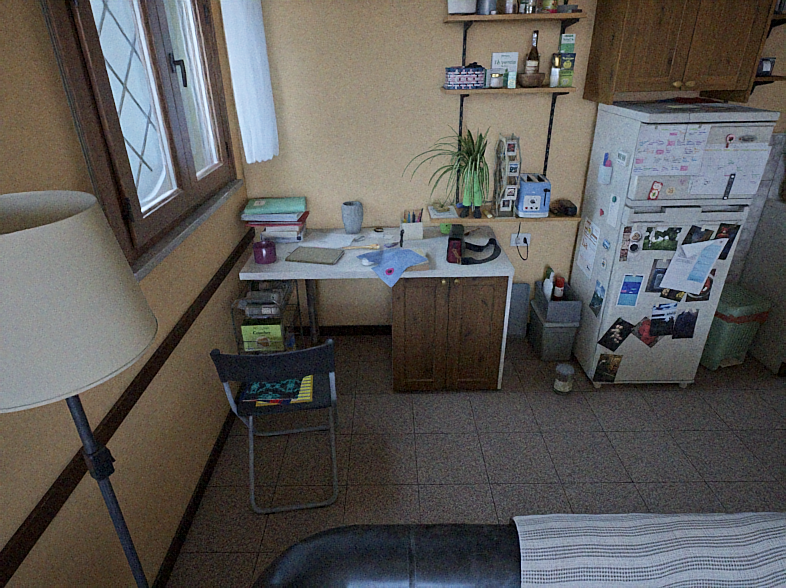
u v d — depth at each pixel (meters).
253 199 2.767
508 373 2.816
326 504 2.009
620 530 1.140
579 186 2.788
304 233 2.774
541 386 2.702
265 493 2.081
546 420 2.455
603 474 2.139
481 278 2.364
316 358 1.721
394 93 2.574
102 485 0.953
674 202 2.196
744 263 2.984
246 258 2.788
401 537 1.158
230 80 2.550
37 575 1.124
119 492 1.464
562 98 2.581
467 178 2.471
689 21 2.105
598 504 1.999
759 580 1.067
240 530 1.922
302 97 2.585
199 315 2.094
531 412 2.511
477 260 2.392
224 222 2.427
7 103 1.056
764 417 2.445
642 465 2.181
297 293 2.827
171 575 1.761
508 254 2.974
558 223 2.886
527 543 1.120
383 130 2.657
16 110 1.081
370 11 2.409
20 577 1.073
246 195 2.806
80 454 1.263
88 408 1.321
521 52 2.486
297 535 1.897
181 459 1.895
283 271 2.336
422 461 2.226
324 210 2.858
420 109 2.609
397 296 2.409
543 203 2.538
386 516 1.967
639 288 2.387
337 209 2.855
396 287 2.387
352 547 1.135
